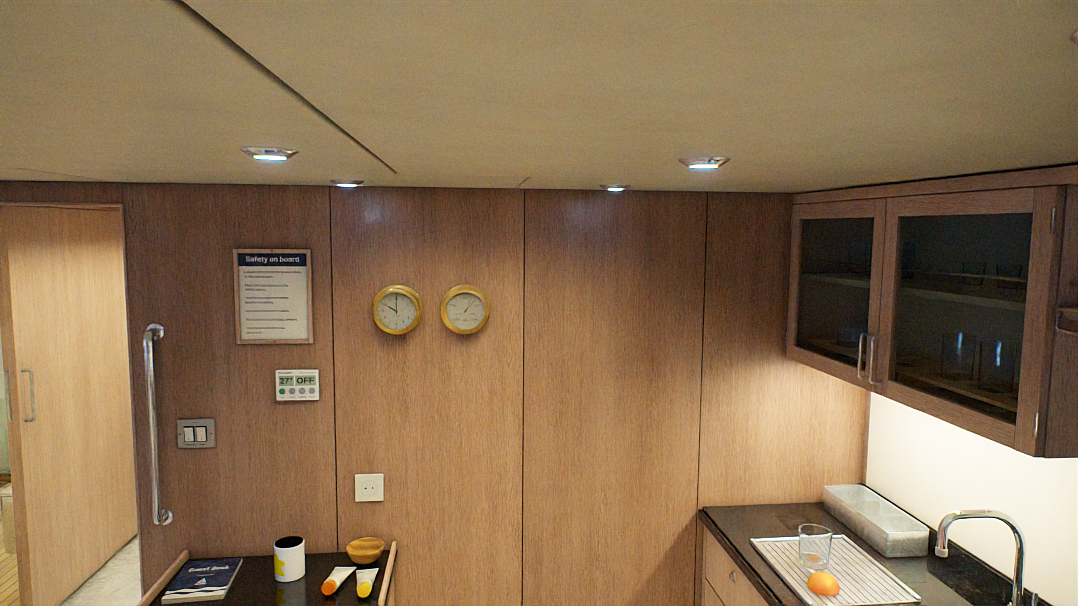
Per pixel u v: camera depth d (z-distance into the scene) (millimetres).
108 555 3592
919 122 727
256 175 1570
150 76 536
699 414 2118
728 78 525
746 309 2101
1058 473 1464
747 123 745
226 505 1983
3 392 4176
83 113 717
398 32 409
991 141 873
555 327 2039
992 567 1652
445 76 527
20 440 2893
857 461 2195
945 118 700
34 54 470
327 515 2019
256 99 630
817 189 1906
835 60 467
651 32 405
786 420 2153
